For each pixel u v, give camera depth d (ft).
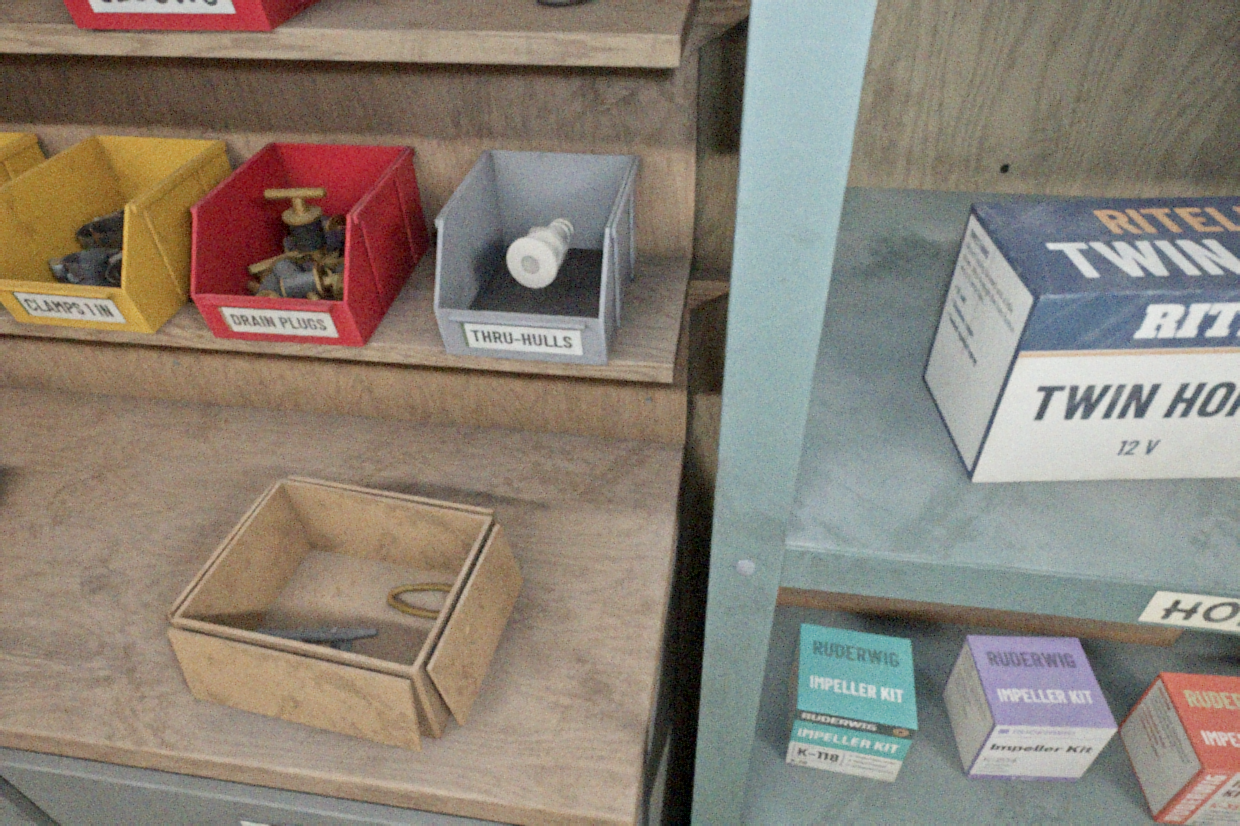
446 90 2.111
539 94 2.080
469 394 2.819
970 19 1.864
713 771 1.705
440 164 2.254
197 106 2.251
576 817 1.878
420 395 2.859
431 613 2.248
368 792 1.971
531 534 2.522
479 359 2.014
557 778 1.930
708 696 1.510
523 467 2.753
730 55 1.996
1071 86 1.924
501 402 2.821
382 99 2.154
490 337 1.921
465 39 1.501
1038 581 1.175
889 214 2.009
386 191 2.090
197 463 2.811
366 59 1.556
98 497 2.696
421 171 2.277
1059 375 1.147
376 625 2.249
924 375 1.486
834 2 0.711
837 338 1.608
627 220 2.085
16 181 2.102
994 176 2.093
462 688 1.954
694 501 3.082
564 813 1.876
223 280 2.073
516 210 2.283
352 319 1.954
